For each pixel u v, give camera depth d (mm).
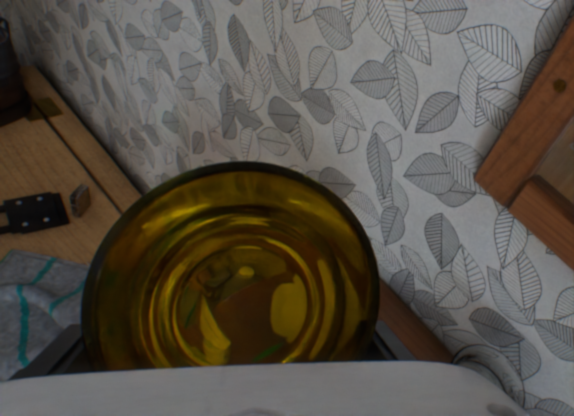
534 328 485
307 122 595
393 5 447
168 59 759
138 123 929
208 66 692
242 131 699
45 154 1010
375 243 599
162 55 766
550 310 464
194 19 669
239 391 81
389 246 583
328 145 585
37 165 988
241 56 631
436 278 551
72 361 117
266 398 80
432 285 560
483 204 467
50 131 1049
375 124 521
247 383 85
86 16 894
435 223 519
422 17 432
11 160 976
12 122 1030
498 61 401
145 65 817
